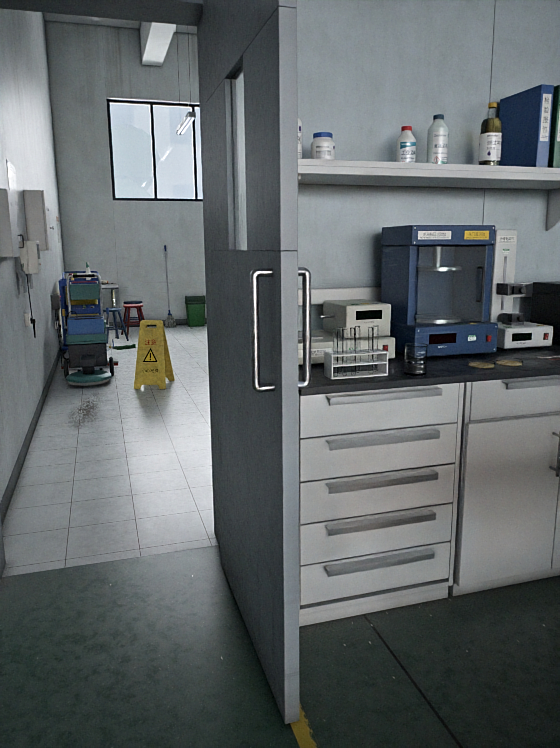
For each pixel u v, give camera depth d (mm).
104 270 9535
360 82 2284
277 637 1614
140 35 8977
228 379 2020
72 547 2583
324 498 1936
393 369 1980
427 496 2051
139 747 1542
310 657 1877
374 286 2464
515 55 2447
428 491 2048
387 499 2007
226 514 2230
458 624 2033
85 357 5700
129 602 2177
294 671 1577
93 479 3344
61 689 1748
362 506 1984
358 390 1787
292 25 1261
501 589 2238
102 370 5816
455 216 2509
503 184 2378
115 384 5684
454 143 2444
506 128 2409
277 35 1265
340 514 1965
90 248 9411
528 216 2611
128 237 9543
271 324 1461
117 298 9675
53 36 8706
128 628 2028
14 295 3742
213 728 1602
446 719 1625
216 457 2500
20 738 1573
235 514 2063
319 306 2412
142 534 2696
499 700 1691
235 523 2074
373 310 2089
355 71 2271
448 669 1817
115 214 9421
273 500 1557
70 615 2102
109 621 2067
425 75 2353
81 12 2125
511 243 2399
